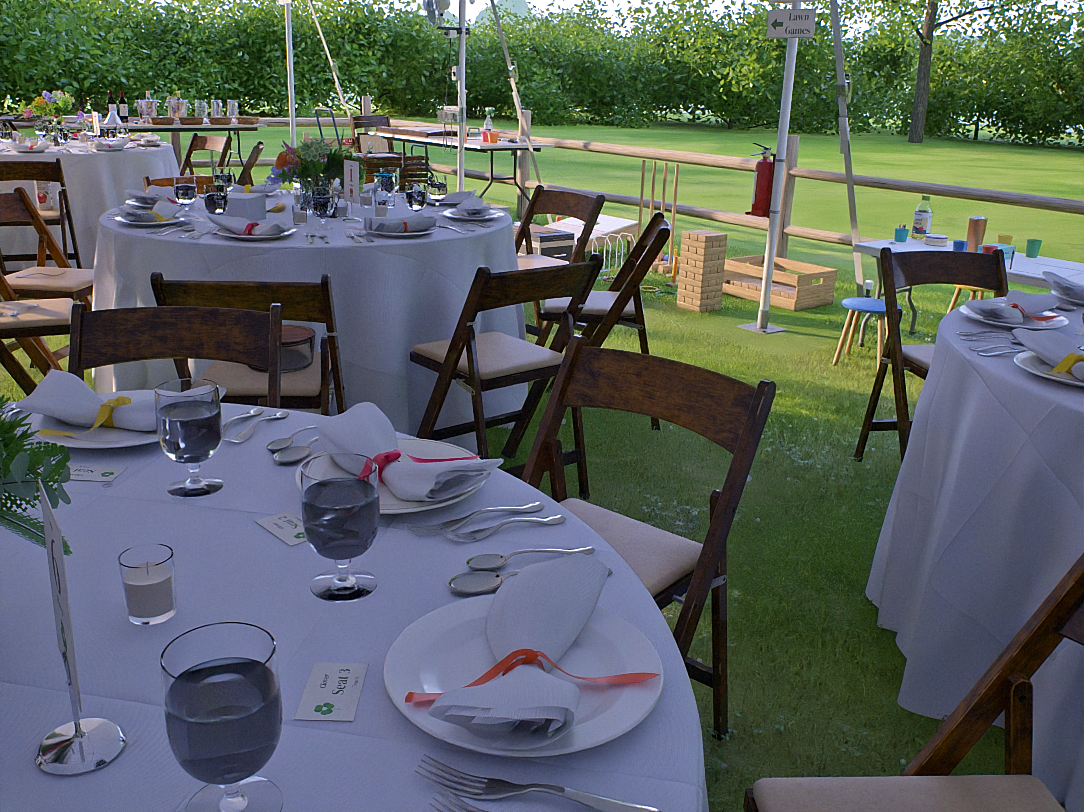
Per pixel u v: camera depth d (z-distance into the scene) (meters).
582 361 1.959
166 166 6.486
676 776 0.764
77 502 1.199
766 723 2.047
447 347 3.047
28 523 0.861
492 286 2.673
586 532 1.173
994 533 1.917
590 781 0.755
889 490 3.269
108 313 2.109
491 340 3.145
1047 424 1.781
